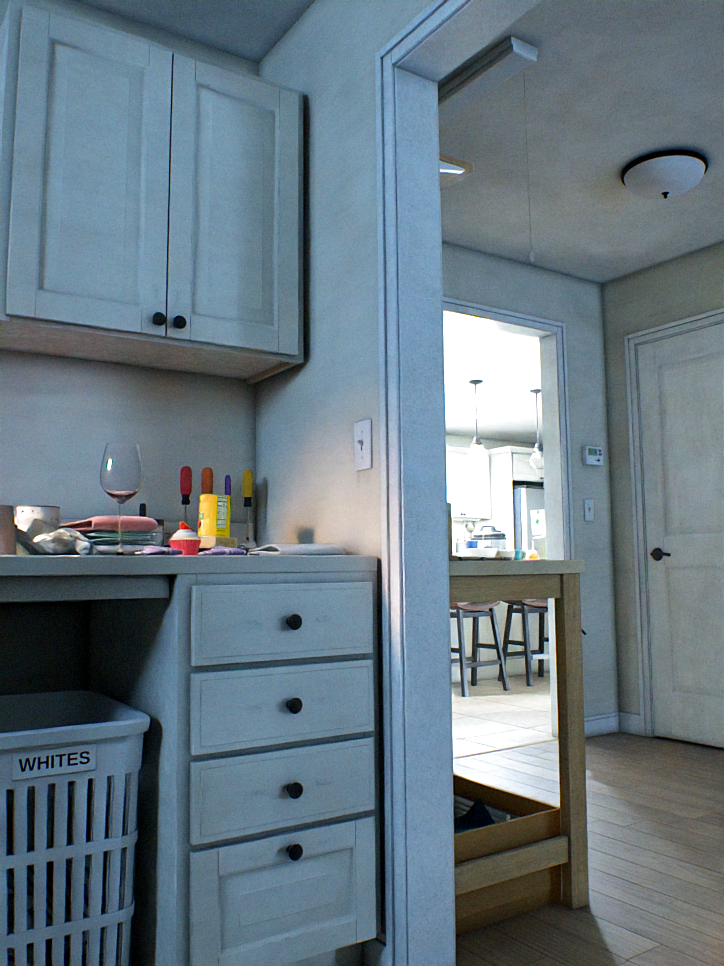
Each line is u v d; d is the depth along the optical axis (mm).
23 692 1995
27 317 1776
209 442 2329
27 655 2008
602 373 4549
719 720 3872
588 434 4437
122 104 1929
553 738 4180
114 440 2180
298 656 1680
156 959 1593
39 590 1474
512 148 3082
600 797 3117
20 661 1998
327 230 2124
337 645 1732
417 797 1738
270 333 2092
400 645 1758
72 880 1497
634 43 2444
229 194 2065
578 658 2188
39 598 1472
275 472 2297
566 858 2111
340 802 1700
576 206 3592
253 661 1624
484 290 4113
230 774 1574
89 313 1840
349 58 2076
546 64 2552
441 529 1842
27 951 1573
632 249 4092
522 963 1813
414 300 1862
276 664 1673
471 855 2003
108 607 1952
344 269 2043
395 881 1727
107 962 1522
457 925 1966
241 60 2503
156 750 1639
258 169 2119
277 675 1649
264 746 1641
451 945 1751
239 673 1605
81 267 1841
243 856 1573
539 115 2851
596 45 2455
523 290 4267
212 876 1535
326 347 2097
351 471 1969
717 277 3999
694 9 2285
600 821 2824
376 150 1919
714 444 3977
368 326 1939
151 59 1979
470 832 2007
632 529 4355
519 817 2291
